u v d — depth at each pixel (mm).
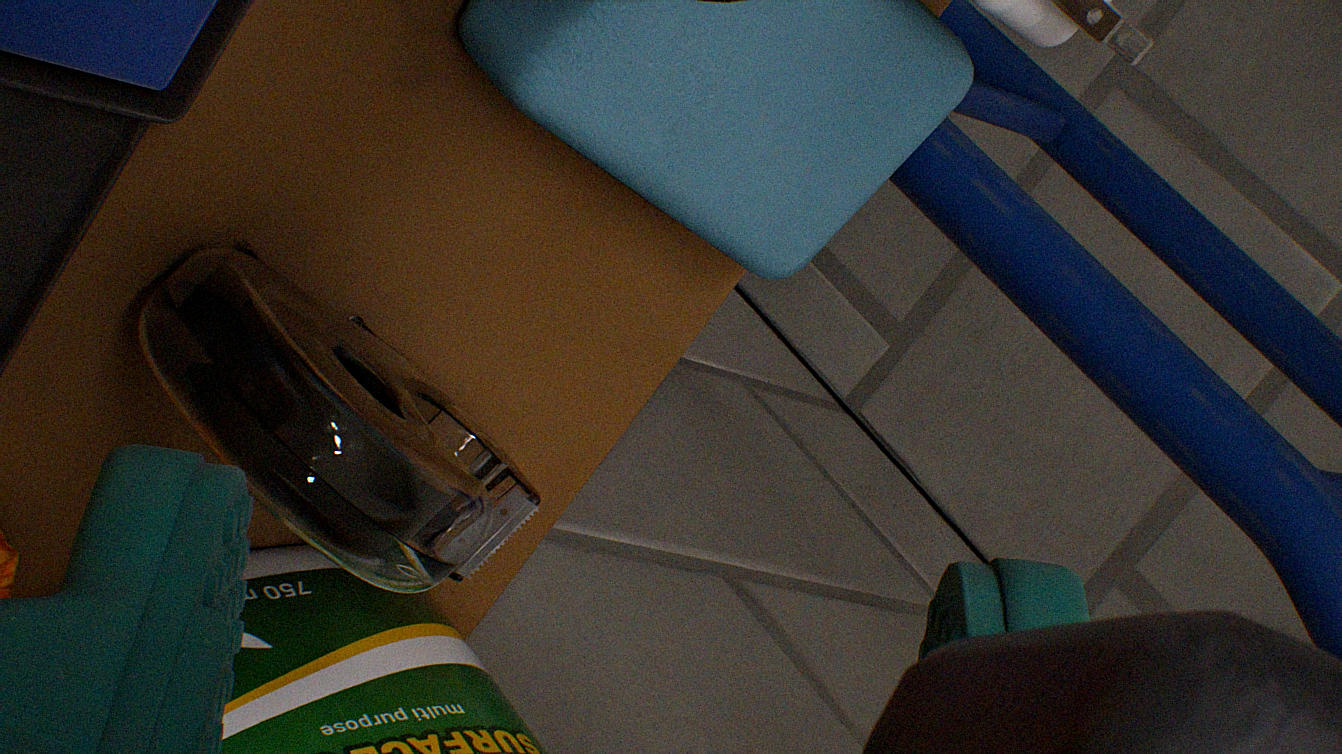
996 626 217
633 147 557
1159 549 1514
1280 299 1114
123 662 198
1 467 567
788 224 601
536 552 1189
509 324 626
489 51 541
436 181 583
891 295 1653
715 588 1284
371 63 551
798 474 1497
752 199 588
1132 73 1579
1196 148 1545
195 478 220
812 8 560
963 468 1599
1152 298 1543
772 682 1234
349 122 558
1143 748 62
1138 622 66
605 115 546
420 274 599
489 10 543
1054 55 1612
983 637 79
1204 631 63
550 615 1144
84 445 576
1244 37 1539
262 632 600
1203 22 1556
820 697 1256
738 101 565
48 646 198
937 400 1619
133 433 582
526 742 610
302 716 584
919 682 80
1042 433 1571
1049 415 1570
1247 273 1124
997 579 223
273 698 585
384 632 615
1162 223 1148
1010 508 1575
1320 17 1512
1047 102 1195
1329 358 1093
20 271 532
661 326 657
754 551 1356
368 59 550
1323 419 1469
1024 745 67
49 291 531
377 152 568
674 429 1431
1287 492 720
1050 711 66
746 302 1713
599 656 1141
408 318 606
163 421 584
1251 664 63
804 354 1685
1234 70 1539
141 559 209
